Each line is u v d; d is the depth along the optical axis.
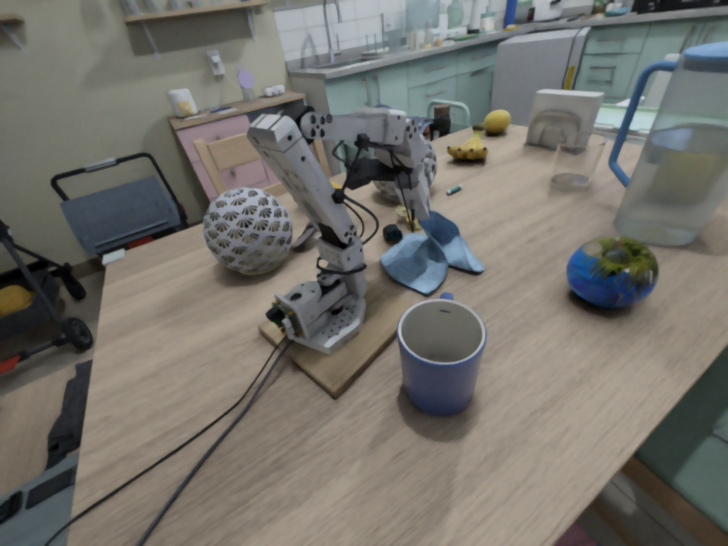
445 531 0.241
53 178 1.452
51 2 1.446
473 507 0.250
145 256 0.648
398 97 2.025
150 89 1.777
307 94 1.988
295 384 0.361
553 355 0.345
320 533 0.251
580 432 0.282
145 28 1.577
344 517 0.257
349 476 0.280
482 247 0.516
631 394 0.302
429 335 0.337
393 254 0.526
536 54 1.798
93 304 1.801
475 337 0.293
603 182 0.630
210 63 1.835
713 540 0.453
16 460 0.641
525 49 1.810
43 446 0.657
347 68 1.728
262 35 1.928
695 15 1.637
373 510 0.258
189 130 1.654
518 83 1.924
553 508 0.243
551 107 0.754
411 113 2.137
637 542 0.604
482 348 0.255
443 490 0.262
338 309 0.427
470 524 0.242
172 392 0.376
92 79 1.637
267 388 0.362
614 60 2.021
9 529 0.538
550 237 0.512
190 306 0.499
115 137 1.799
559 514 0.240
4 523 0.545
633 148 0.737
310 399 0.344
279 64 2.053
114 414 0.363
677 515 0.489
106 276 0.607
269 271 0.545
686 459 0.484
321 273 0.355
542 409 0.302
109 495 0.292
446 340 0.338
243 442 0.317
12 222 1.745
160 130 1.893
